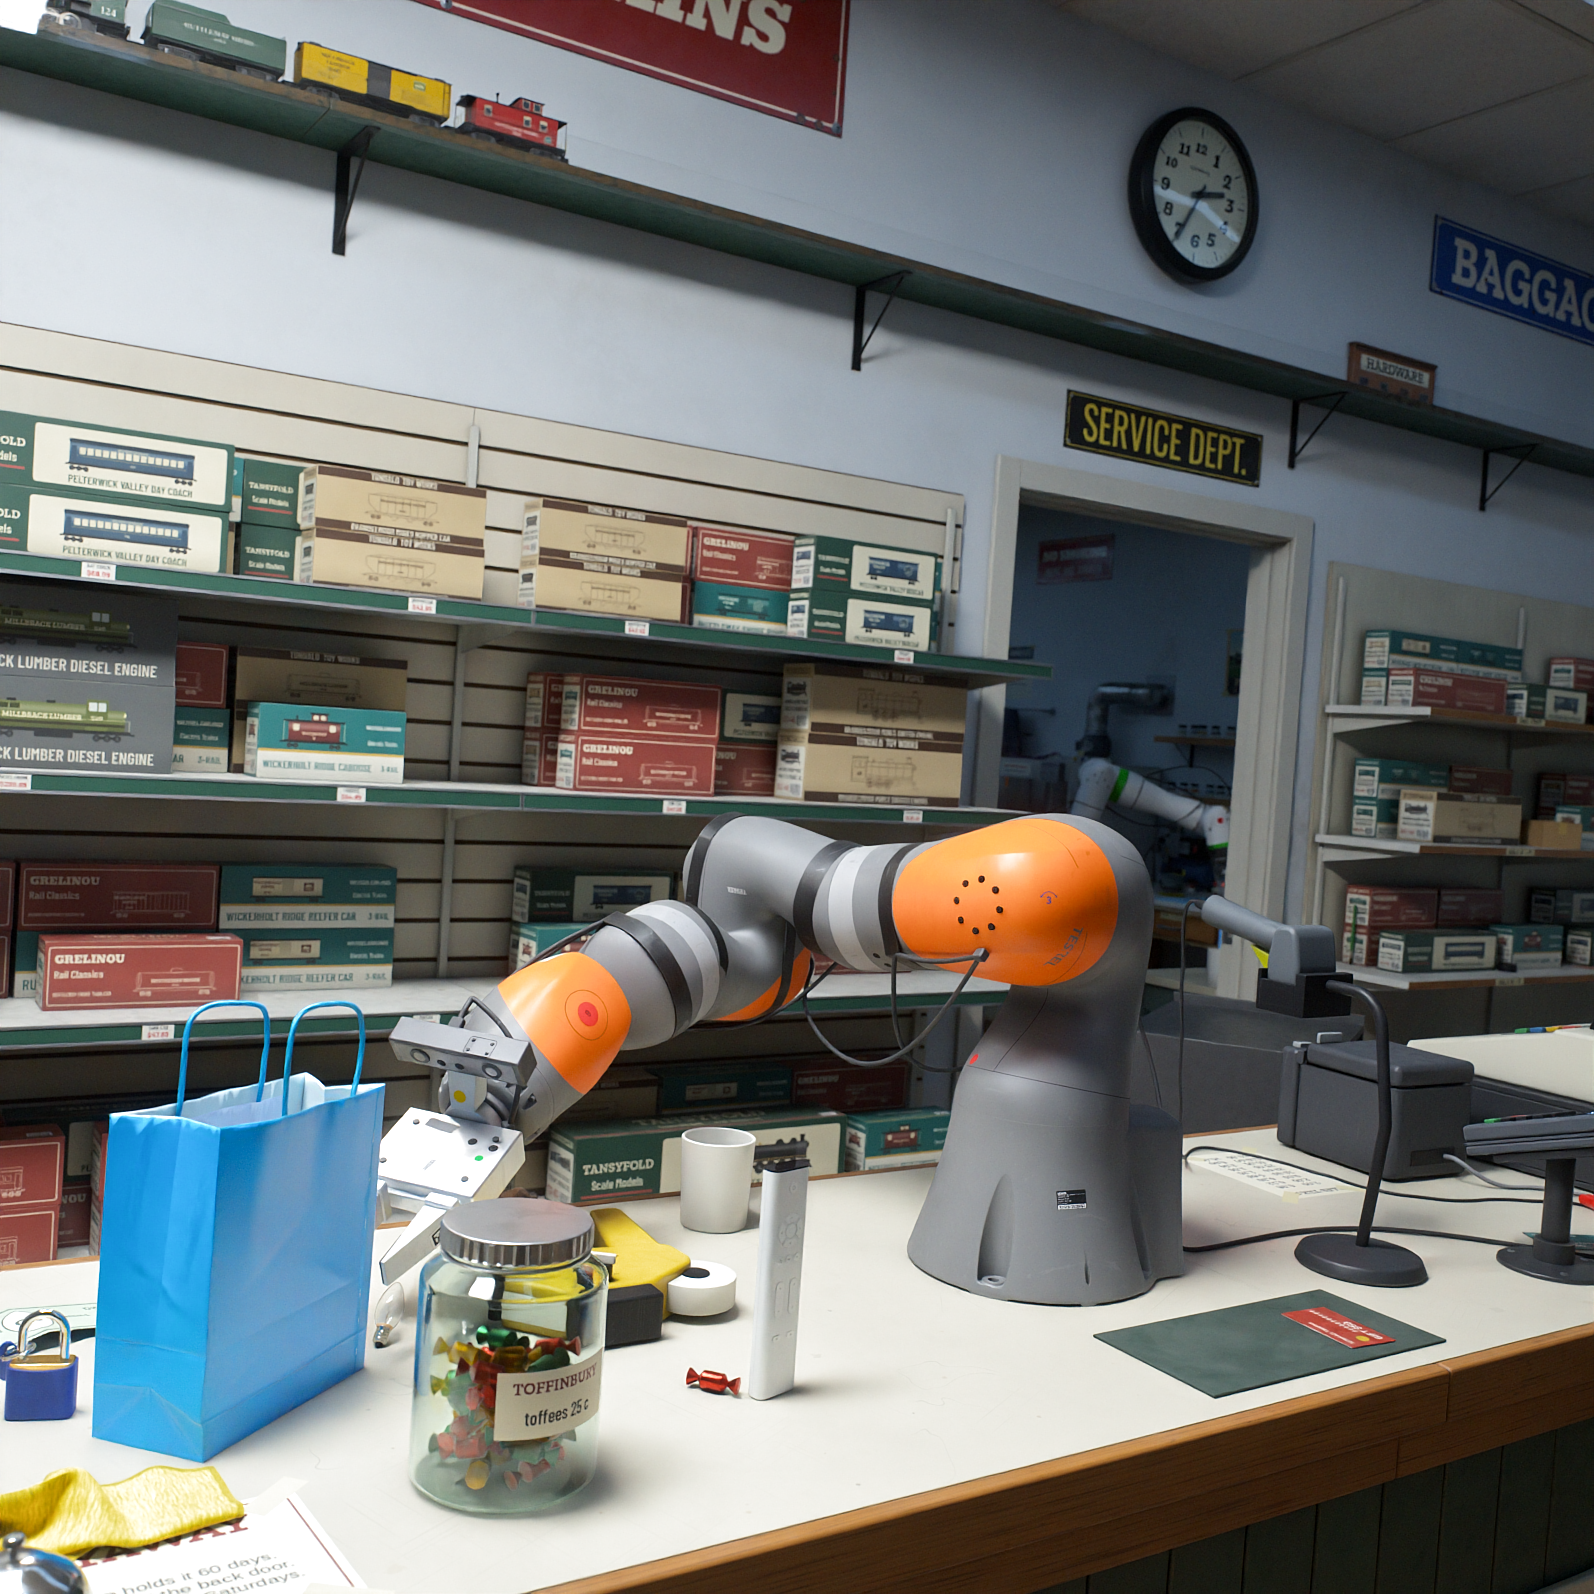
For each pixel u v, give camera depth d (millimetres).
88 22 2516
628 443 3197
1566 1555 1569
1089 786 5336
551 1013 1431
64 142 2622
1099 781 5327
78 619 2441
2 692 2391
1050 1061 1497
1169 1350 1344
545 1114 1395
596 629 2804
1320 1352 1363
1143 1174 1539
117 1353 1055
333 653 2902
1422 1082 1976
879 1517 1025
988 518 3729
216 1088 2844
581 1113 3117
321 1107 1123
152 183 2699
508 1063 1304
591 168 3132
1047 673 3381
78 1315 1252
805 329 3423
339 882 2829
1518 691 4543
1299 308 4262
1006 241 3707
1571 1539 1572
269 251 2810
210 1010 2564
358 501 2680
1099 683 7703
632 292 3197
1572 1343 1450
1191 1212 1778
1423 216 4518
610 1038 1469
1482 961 4481
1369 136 4369
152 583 2400
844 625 3234
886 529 3555
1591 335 4991
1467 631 4725
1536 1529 1537
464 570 2786
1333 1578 1371
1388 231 4440
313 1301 1138
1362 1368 1340
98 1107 2678
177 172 2720
